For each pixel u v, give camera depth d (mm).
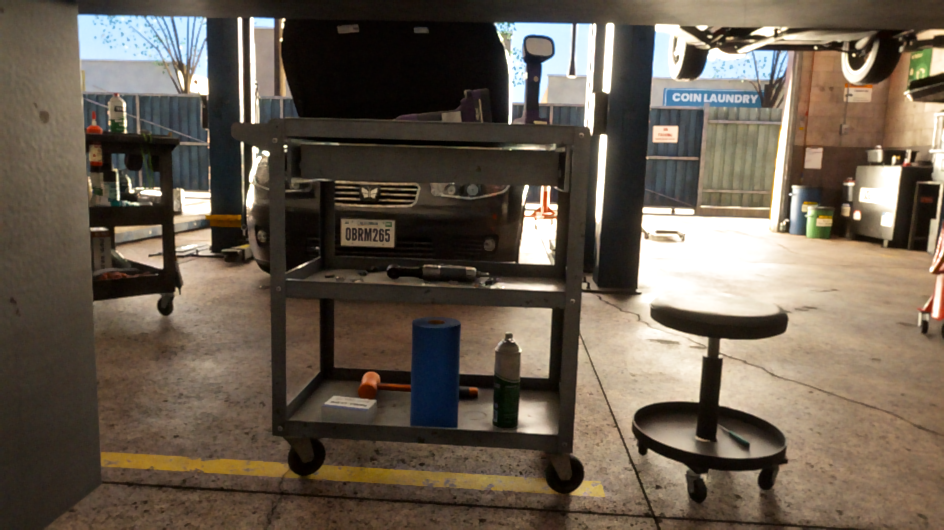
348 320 3315
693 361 2781
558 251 1906
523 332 3182
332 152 1509
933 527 1507
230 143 5275
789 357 2888
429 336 1573
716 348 1687
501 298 1505
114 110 3012
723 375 2600
